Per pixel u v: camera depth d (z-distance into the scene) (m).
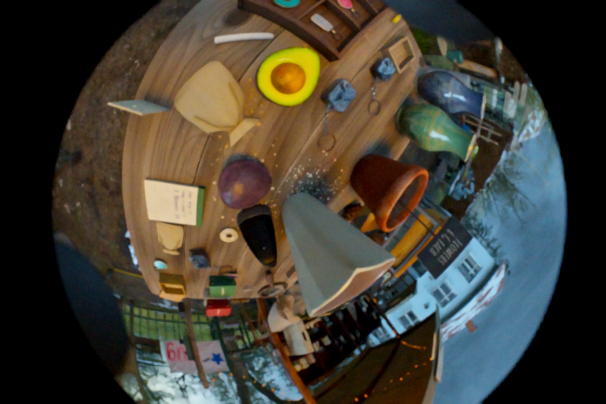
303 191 0.280
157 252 0.187
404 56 0.144
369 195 0.259
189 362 0.871
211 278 0.299
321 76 0.152
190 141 0.134
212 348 1.362
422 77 0.173
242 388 1.670
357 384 0.988
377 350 1.887
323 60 0.134
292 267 0.448
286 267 0.439
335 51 0.110
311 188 0.284
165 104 0.084
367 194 0.264
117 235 0.499
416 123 0.205
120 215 0.479
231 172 0.153
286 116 0.177
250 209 0.238
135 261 0.719
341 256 0.143
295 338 0.991
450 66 0.782
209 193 0.192
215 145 0.156
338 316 2.055
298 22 0.068
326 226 0.188
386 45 0.126
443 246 0.175
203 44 0.058
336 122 0.215
